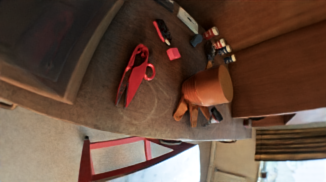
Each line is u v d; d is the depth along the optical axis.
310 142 0.468
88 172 0.234
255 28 0.326
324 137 0.349
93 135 0.705
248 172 0.979
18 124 0.389
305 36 0.197
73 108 0.120
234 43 0.441
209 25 0.391
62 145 0.556
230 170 1.182
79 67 0.081
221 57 0.469
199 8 0.330
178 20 0.304
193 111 0.238
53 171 0.468
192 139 0.243
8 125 0.339
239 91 0.428
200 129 0.267
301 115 0.239
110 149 0.756
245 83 0.412
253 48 0.405
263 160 0.814
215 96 0.180
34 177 0.370
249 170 0.981
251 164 0.995
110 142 0.591
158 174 0.292
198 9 0.335
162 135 0.195
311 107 0.171
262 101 0.331
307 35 0.189
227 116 0.392
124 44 0.181
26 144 0.399
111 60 0.163
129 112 0.167
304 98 0.197
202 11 0.339
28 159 0.382
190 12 0.355
